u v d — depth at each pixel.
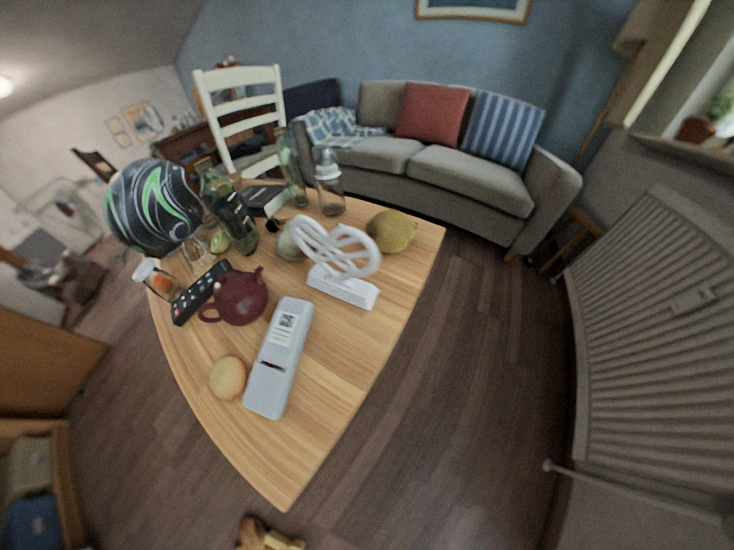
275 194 0.397
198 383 0.160
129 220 0.185
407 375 0.536
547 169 0.457
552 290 0.719
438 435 0.401
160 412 0.331
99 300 0.596
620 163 0.350
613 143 0.373
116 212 0.159
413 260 0.302
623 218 0.303
